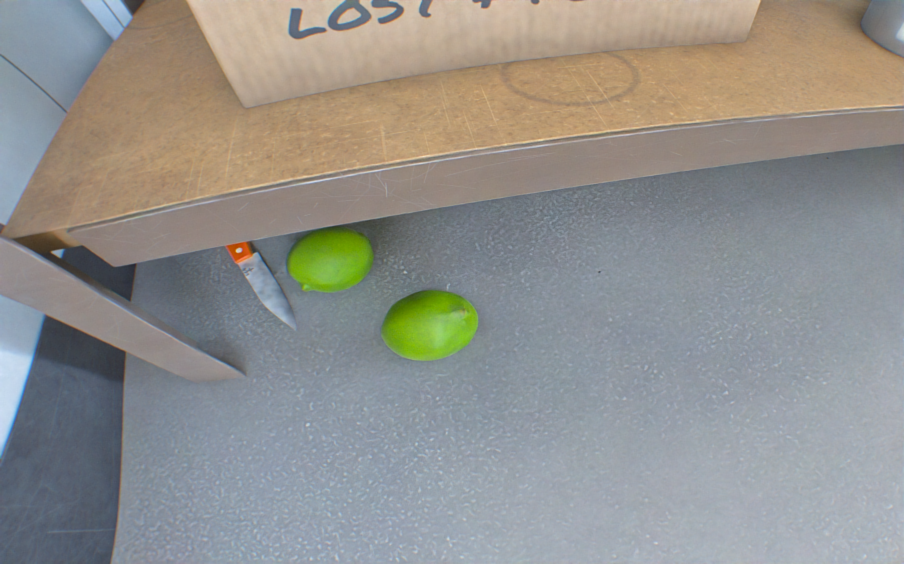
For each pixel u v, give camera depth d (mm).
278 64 249
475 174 263
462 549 308
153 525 297
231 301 424
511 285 448
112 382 349
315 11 227
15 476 241
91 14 412
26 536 237
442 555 304
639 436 368
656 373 401
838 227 502
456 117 265
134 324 264
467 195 277
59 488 263
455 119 264
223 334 403
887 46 340
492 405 380
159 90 285
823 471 349
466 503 331
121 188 229
